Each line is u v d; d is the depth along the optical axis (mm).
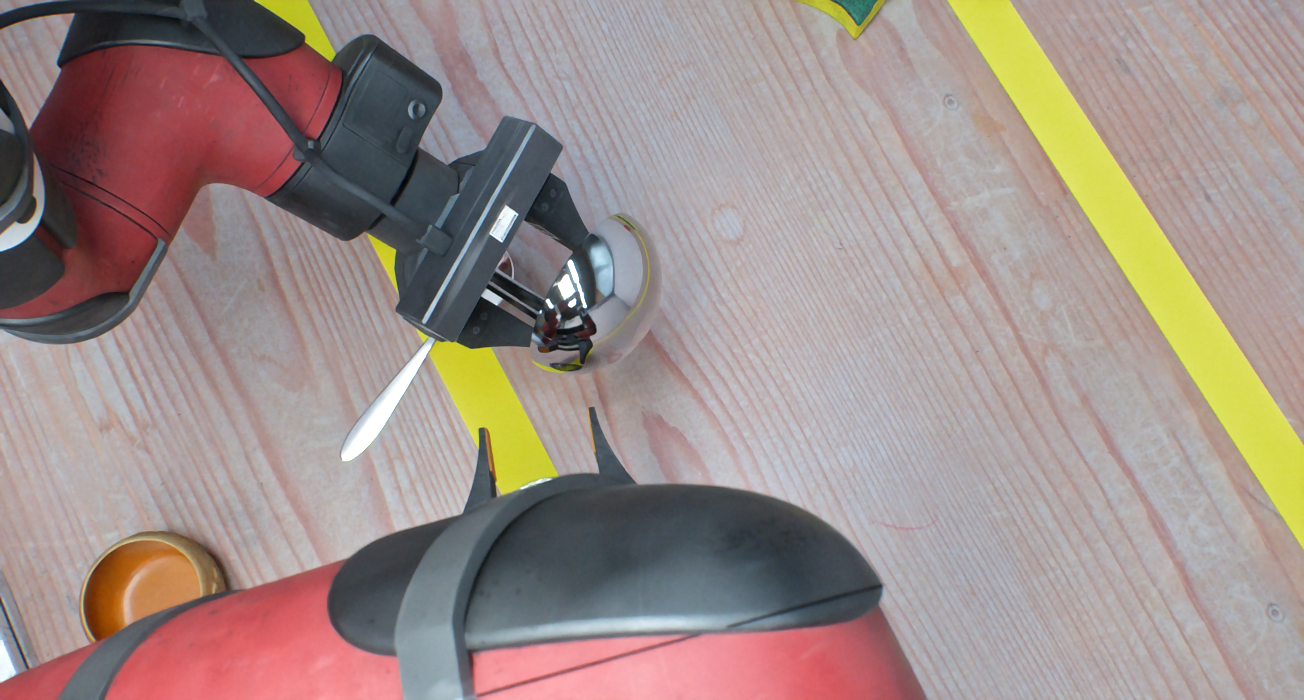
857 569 298
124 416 953
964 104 1001
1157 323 959
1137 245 973
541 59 1014
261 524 934
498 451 944
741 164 992
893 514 929
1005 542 924
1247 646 905
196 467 944
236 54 694
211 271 978
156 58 695
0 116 521
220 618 362
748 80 1008
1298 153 988
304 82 738
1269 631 907
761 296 968
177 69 700
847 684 282
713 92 1006
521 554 301
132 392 957
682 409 949
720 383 953
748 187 988
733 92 1006
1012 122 997
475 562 301
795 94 1004
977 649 907
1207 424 941
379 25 1023
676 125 1000
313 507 936
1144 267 969
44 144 684
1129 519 926
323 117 743
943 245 975
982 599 915
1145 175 986
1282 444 937
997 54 1010
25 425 953
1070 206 981
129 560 911
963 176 987
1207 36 1011
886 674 291
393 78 768
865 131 997
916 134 996
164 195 702
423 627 294
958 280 969
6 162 514
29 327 646
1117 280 967
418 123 779
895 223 979
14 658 878
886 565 921
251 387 957
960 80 1005
